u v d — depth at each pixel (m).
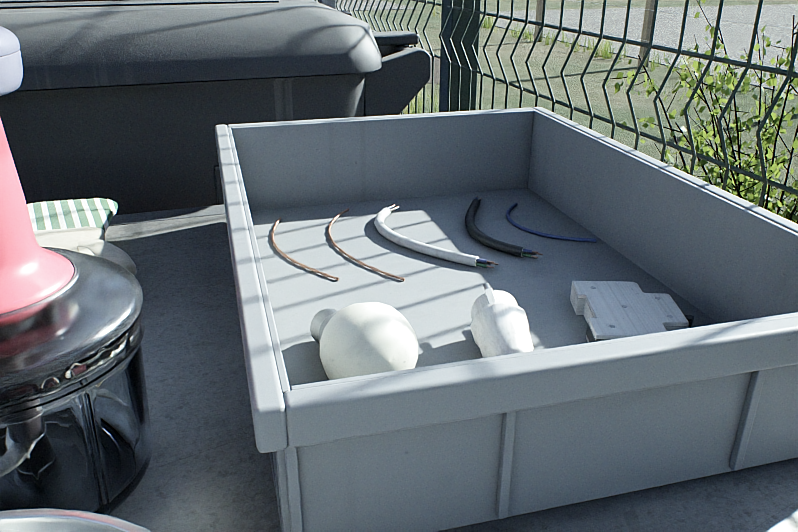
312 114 0.827
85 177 0.780
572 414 0.332
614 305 0.509
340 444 0.303
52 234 0.613
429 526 0.337
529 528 0.350
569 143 0.710
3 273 0.308
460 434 0.319
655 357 0.314
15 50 0.290
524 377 0.299
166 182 0.810
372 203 0.764
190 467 0.391
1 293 0.304
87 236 0.617
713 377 0.330
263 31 0.768
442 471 0.325
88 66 0.722
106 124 0.763
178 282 0.606
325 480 0.309
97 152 0.773
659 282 0.584
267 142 0.716
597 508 0.362
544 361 0.305
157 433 0.418
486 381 0.295
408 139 0.754
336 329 0.410
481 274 0.598
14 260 0.312
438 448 0.319
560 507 0.363
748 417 0.359
